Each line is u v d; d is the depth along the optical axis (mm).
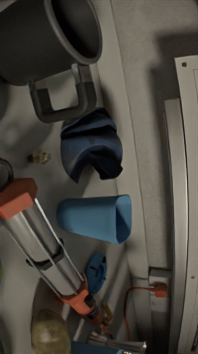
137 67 411
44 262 210
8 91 215
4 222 179
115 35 390
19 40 154
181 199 325
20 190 177
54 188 292
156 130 440
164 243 518
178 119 289
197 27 331
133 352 294
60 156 308
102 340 334
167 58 380
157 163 462
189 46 353
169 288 517
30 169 250
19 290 213
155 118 432
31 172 251
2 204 165
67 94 327
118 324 491
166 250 522
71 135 308
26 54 166
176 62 259
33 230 189
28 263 216
